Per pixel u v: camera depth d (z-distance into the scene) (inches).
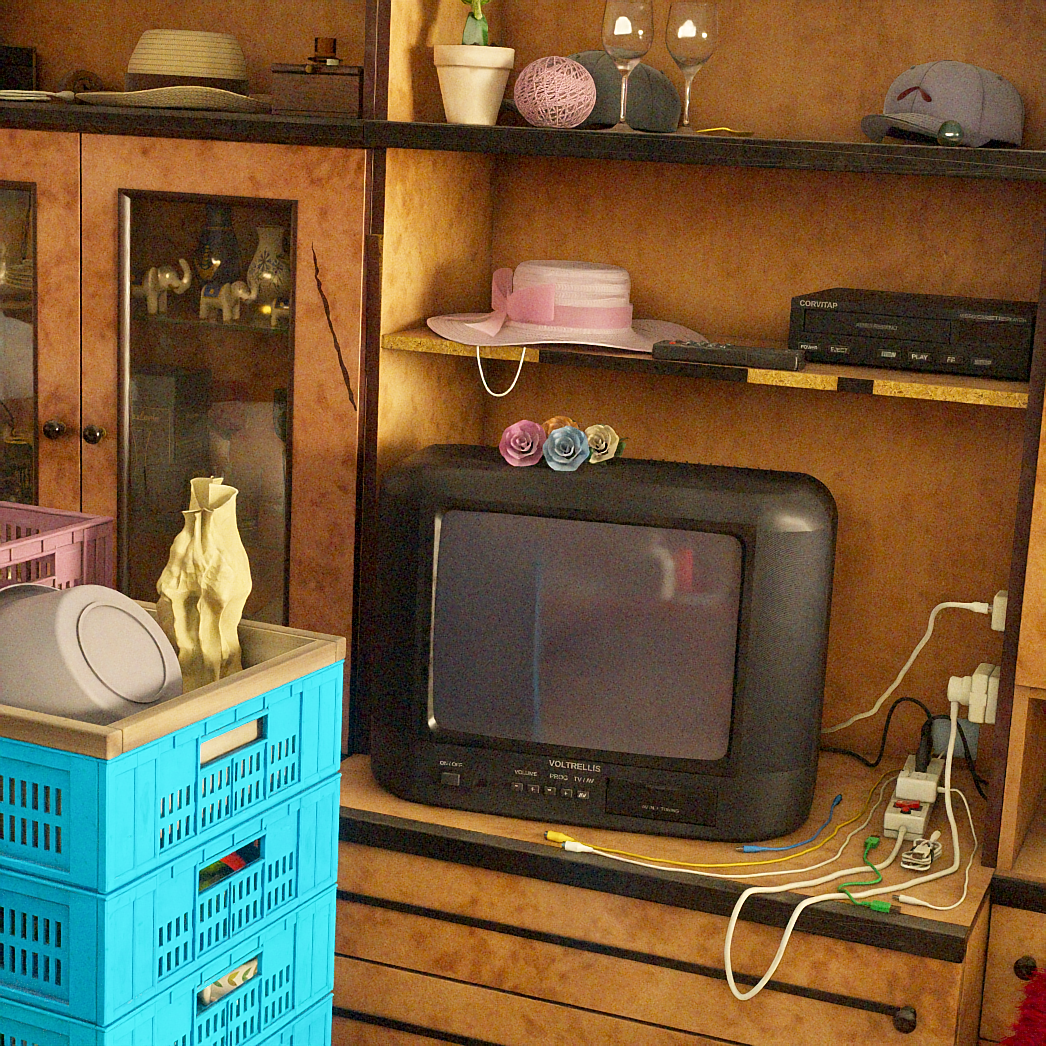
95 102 111.10
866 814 102.30
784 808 97.24
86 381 109.71
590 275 102.91
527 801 99.04
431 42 104.71
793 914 89.32
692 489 95.00
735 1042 93.26
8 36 126.08
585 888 93.93
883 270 107.42
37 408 111.21
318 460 104.97
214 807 73.48
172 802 70.95
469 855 95.97
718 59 108.86
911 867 94.37
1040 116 102.93
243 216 121.89
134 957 69.67
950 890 92.43
